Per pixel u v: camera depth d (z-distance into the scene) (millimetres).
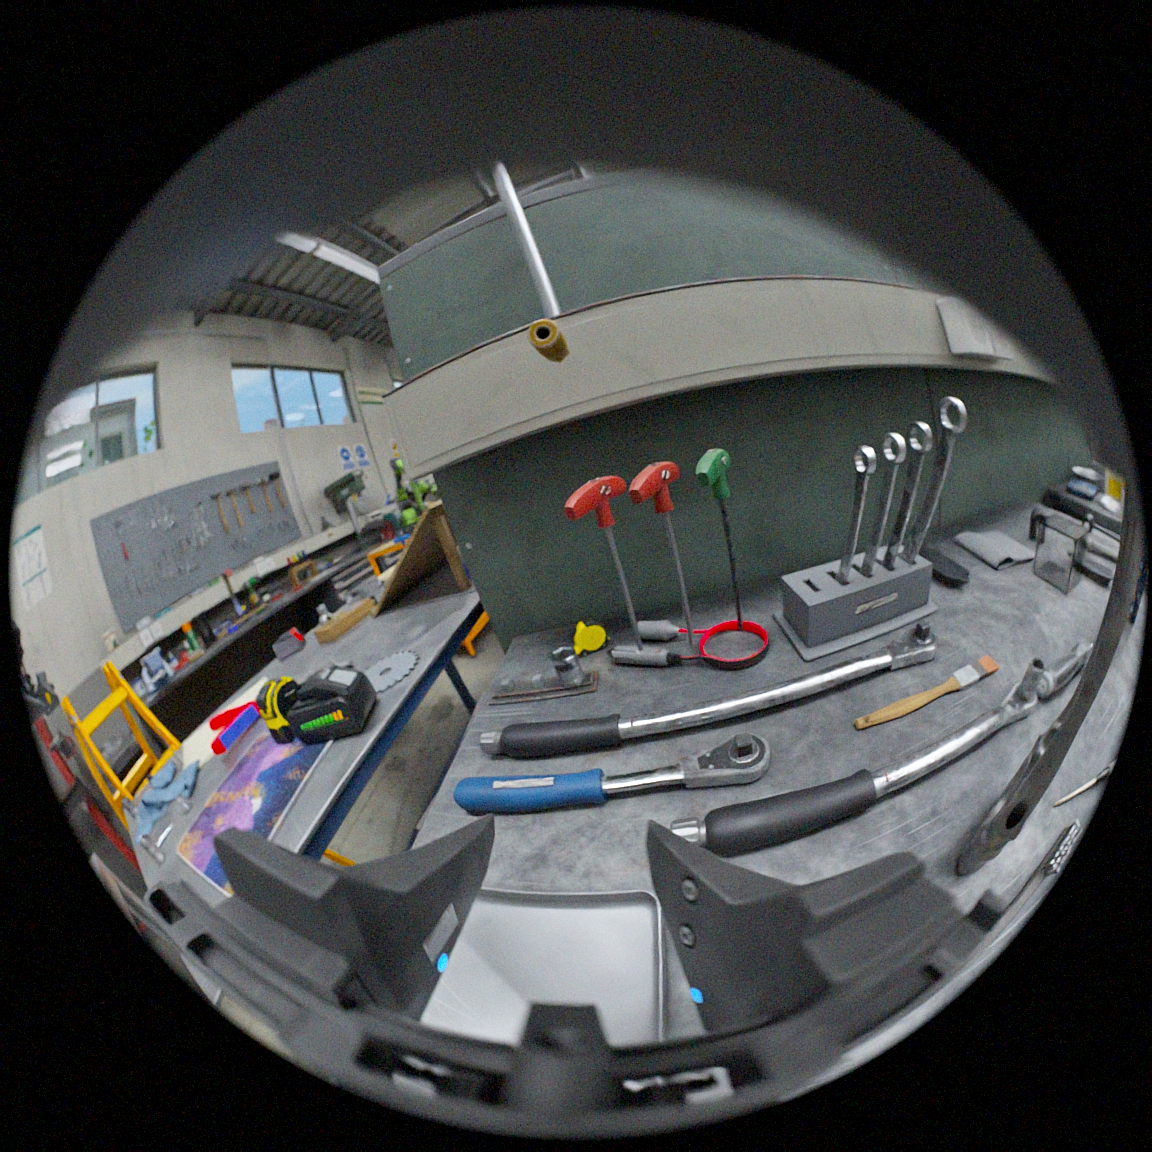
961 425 154
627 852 190
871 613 285
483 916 154
